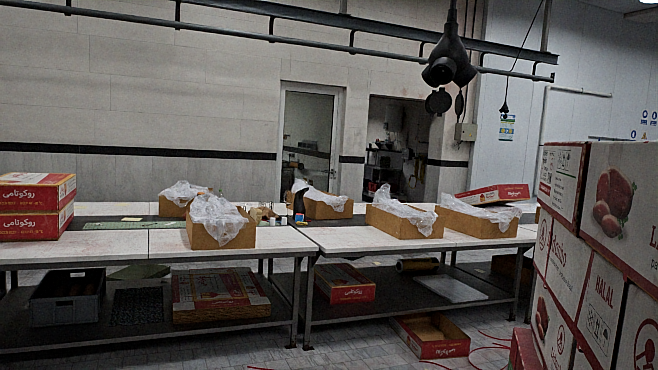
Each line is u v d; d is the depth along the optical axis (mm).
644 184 452
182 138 5146
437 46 971
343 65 5782
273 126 5540
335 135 6028
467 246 3198
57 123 4637
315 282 3780
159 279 3758
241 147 5424
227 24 5156
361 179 6121
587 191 658
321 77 5690
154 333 2781
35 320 2726
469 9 6407
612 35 7482
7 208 2389
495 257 4602
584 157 682
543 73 6994
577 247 709
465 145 6722
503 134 6849
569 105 7313
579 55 7244
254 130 5456
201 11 5027
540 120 7109
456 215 3522
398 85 6135
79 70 4646
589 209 638
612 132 7819
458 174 6750
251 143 5465
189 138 5176
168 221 3220
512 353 1085
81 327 2788
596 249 612
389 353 3163
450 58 946
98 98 4753
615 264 511
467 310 4068
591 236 615
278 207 4115
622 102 7813
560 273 802
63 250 2347
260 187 5587
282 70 5483
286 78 5517
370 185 10122
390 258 5680
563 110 7276
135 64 4845
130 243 2573
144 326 2867
